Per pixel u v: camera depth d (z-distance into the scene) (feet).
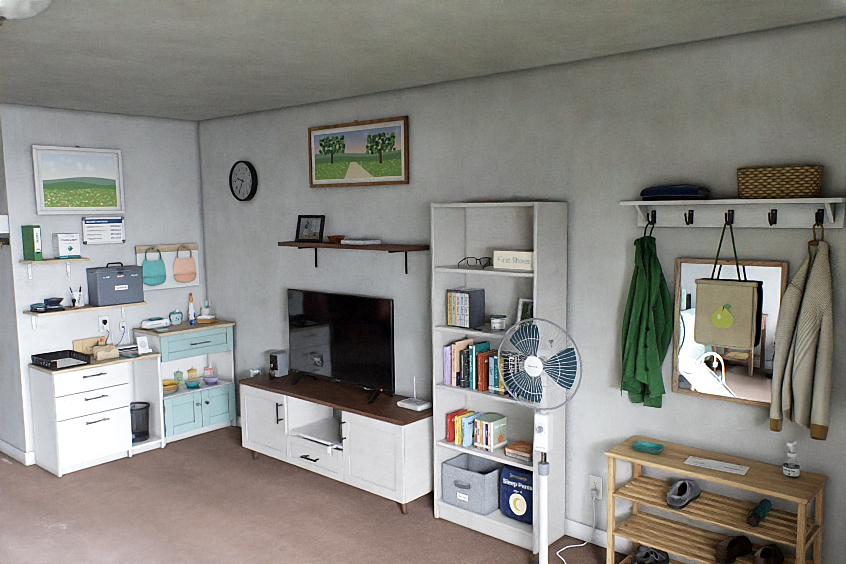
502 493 12.360
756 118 9.812
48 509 13.780
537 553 11.761
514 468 12.296
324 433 14.962
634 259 11.152
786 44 9.493
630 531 10.731
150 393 17.329
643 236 11.021
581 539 12.210
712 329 10.232
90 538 12.536
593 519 12.064
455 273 13.057
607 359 11.615
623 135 11.085
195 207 18.882
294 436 15.010
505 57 11.136
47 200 16.093
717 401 10.513
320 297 15.112
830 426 9.567
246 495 14.279
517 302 12.576
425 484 13.462
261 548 12.057
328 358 15.124
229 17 8.630
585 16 8.782
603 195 11.395
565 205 11.731
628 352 10.744
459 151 13.206
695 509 10.058
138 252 17.738
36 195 15.889
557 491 12.137
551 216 11.428
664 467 10.018
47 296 16.263
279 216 16.892
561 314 11.862
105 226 17.113
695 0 8.175
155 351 17.148
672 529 10.761
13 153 15.559
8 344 16.288
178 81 12.917
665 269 10.841
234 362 18.695
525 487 12.032
